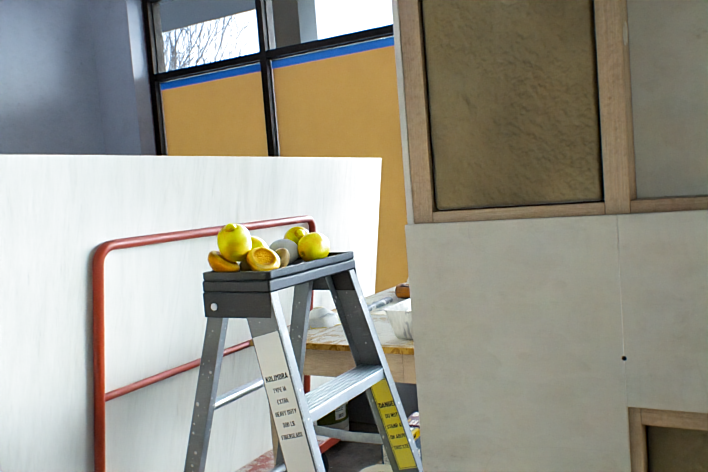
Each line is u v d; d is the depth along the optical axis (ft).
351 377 5.350
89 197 6.237
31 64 13.620
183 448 7.743
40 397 6.006
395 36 4.067
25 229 5.702
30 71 13.595
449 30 3.922
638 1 3.688
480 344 3.950
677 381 3.452
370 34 12.178
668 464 3.682
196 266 7.608
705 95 3.576
